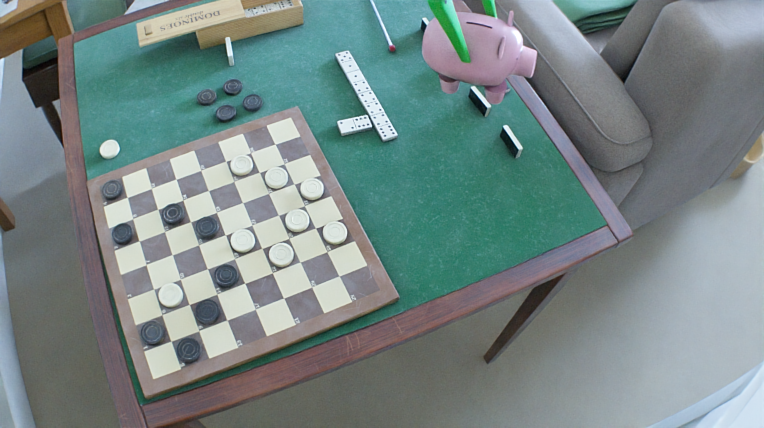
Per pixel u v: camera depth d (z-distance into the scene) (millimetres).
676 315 1511
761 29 907
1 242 1471
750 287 1570
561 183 860
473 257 784
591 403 1368
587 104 1065
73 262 1470
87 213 775
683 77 918
